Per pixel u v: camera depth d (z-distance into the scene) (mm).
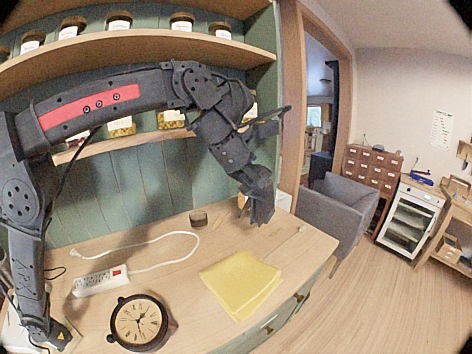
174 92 167
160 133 327
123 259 375
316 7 685
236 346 323
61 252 330
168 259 399
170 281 331
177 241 472
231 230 528
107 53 235
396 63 887
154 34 228
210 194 678
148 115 439
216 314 260
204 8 364
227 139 243
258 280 320
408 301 596
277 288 314
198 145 576
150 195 529
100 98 114
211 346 194
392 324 509
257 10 384
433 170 873
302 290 433
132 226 517
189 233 506
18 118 52
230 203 701
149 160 490
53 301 168
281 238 479
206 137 228
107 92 117
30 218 73
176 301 282
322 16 751
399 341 356
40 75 151
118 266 317
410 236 968
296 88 869
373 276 989
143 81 138
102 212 436
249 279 325
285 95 959
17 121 52
